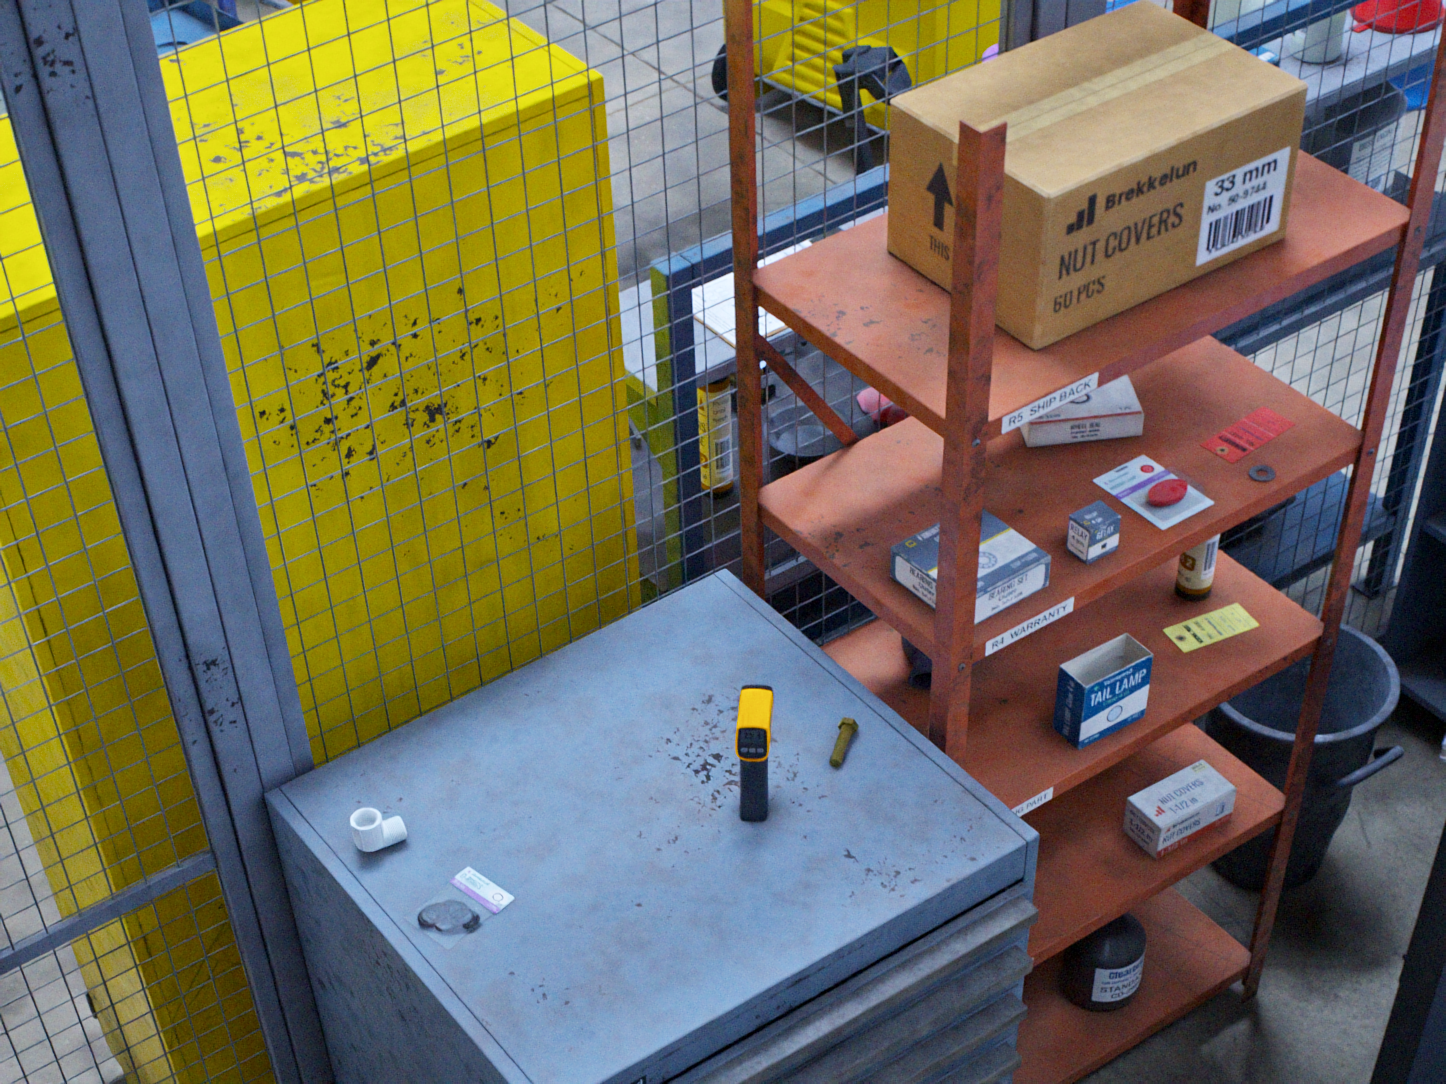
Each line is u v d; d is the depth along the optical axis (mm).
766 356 3116
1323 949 4218
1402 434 4550
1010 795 3328
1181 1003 4037
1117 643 3356
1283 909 4290
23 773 3554
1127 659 3379
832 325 2901
